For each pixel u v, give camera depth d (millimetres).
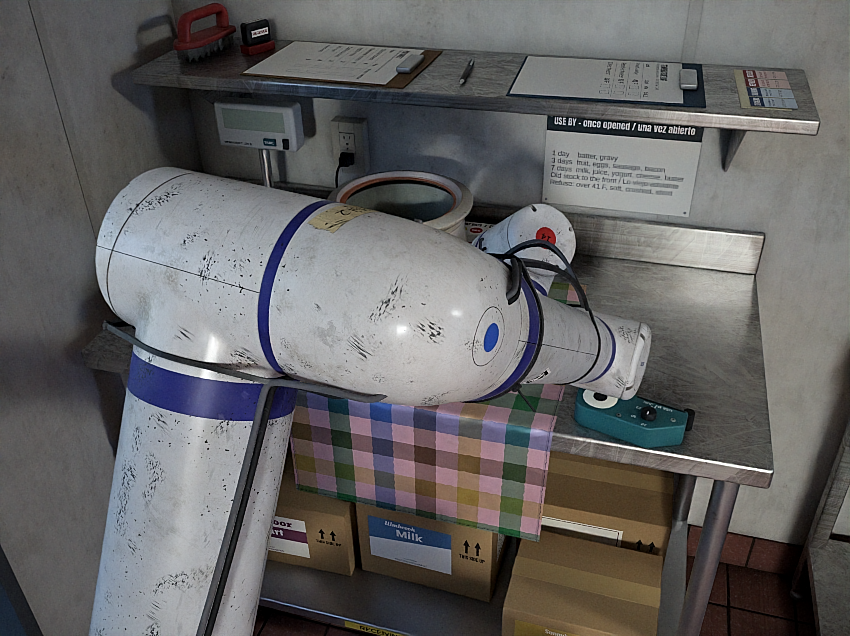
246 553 556
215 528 535
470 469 1349
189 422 517
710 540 1344
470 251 495
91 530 1687
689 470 1223
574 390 1346
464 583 1790
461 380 484
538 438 1269
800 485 1918
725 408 1299
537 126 1621
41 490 1520
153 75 1496
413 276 456
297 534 1832
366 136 1728
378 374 466
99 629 556
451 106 1363
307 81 1430
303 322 469
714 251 1635
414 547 1777
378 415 1342
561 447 1271
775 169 1534
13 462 1438
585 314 870
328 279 462
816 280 1630
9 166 1334
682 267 1672
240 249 490
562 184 1669
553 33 1513
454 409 1309
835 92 1431
